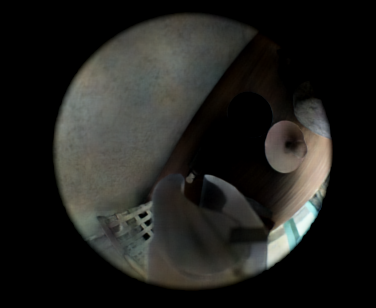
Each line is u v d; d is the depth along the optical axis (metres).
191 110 0.188
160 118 0.142
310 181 0.091
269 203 0.141
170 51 0.069
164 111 0.138
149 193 0.307
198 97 0.173
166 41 0.055
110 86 0.056
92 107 0.053
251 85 0.138
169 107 0.139
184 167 0.225
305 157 0.100
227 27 0.061
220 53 0.112
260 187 0.151
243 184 0.167
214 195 0.093
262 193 0.149
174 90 0.121
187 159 0.219
